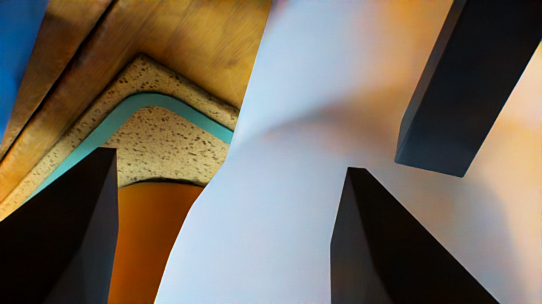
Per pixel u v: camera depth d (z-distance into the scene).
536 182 0.140
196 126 0.283
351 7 0.176
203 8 0.248
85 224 0.057
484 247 0.126
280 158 0.146
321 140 0.145
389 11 0.172
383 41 0.166
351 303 0.063
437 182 0.133
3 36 0.181
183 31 0.256
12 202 0.335
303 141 0.147
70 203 0.059
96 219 0.060
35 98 0.290
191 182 0.308
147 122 0.285
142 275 0.278
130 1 0.250
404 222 0.062
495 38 0.073
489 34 0.073
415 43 0.164
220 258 0.137
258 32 0.252
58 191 0.061
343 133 0.145
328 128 0.148
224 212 0.145
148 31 0.258
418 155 0.087
